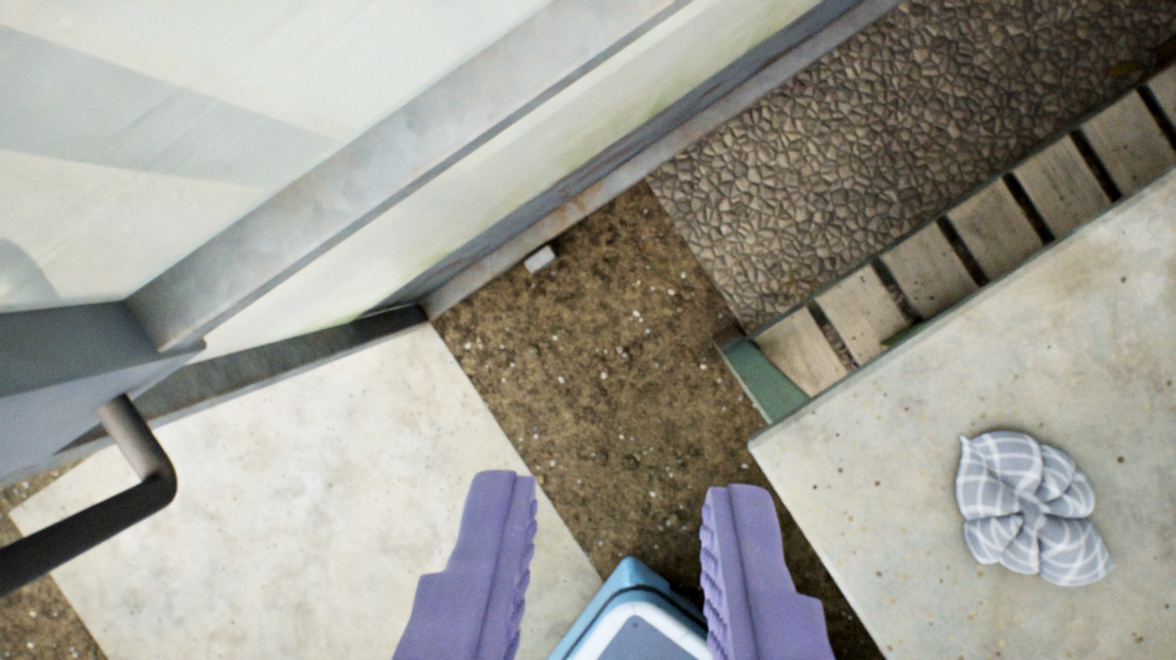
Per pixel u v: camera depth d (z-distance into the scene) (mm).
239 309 451
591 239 1396
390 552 1440
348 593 1447
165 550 1454
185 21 240
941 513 624
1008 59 1355
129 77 249
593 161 1104
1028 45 1353
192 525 1449
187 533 1451
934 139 1367
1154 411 614
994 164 1366
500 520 167
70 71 228
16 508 1458
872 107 1367
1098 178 1362
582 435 1417
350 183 424
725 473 1413
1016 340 615
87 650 1471
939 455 622
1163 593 622
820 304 1156
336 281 757
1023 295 612
